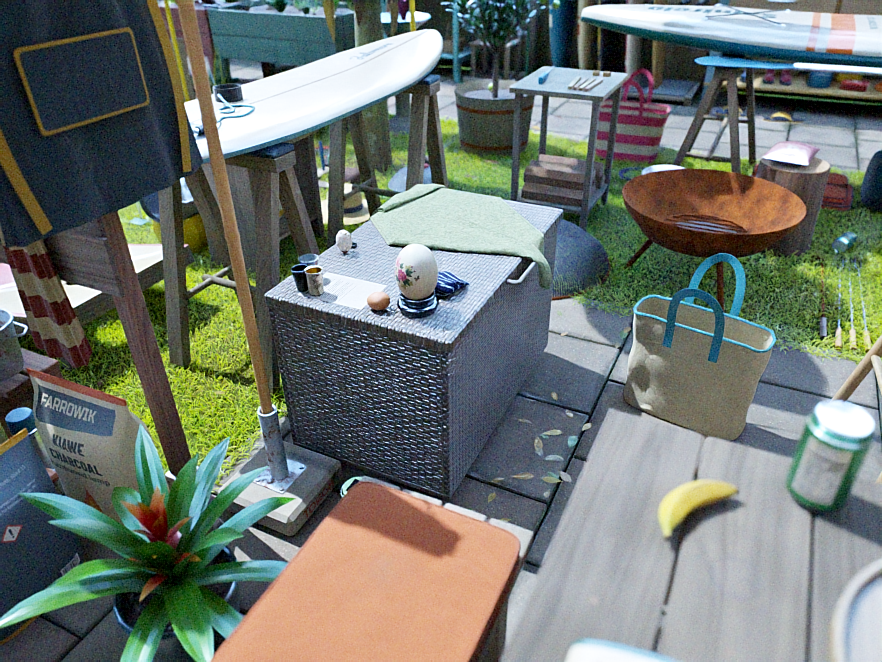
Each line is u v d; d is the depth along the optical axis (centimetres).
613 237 313.3
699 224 271.2
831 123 463.4
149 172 136.7
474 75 576.7
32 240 118.1
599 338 242.6
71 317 147.6
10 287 250.8
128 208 351.6
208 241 289.8
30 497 130.6
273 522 167.5
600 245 307.4
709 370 187.7
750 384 185.0
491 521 115.2
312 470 178.5
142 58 130.3
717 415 193.1
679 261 293.0
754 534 75.4
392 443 172.7
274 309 166.9
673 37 319.8
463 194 216.6
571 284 266.9
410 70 247.1
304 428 186.2
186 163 143.6
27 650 144.2
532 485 182.5
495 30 397.1
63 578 106.9
